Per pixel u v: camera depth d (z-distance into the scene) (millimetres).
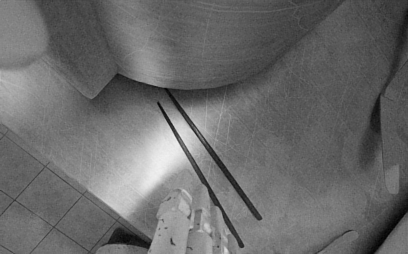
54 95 162
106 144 174
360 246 243
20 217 955
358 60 213
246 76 155
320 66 205
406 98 231
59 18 74
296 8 85
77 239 1016
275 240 218
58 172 965
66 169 170
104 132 172
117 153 176
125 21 87
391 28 217
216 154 187
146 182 184
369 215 240
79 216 1006
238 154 199
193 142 189
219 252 76
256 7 78
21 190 943
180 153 187
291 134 208
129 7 79
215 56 110
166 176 187
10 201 939
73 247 1017
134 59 117
